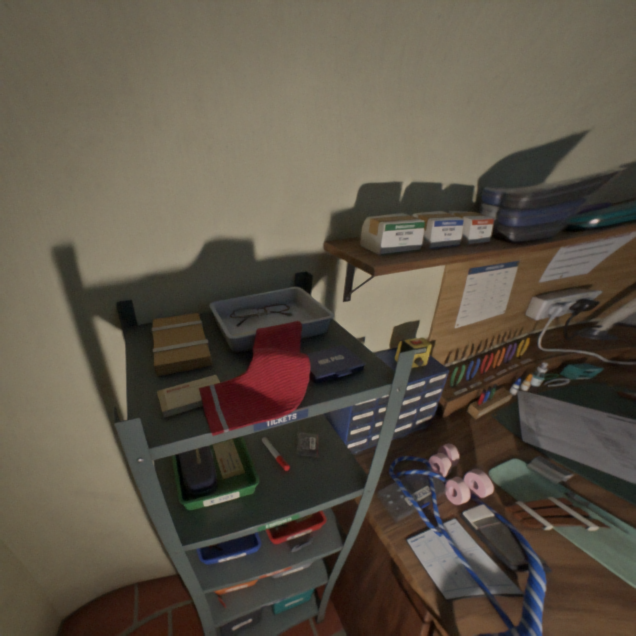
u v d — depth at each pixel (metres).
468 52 0.659
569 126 0.829
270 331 0.591
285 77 0.579
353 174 0.717
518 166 0.843
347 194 0.736
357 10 0.560
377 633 0.892
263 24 0.523
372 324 0.947
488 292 1.031
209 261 0.713
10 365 0.683
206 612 0.785
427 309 0.988
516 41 0.685
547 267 1.084
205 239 0.688
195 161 0.613
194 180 0.629
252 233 0.713
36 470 0.837
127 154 0.572
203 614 0.786
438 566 0.647
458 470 0.853
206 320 0.726
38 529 0.953
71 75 0.480
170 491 0.679
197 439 0.451
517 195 0.710
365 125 0.670
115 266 0.660
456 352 1.118
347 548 0.815
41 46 0.463
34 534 0.958
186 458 0.696
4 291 0.610
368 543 0.848
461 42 0.646
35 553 1.002
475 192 0.840
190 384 0.523
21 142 0.500
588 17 0.718
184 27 0.494
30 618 1.062
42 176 0.540
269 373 0.494
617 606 0.671
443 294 0.960
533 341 1.244
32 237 0.585
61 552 1.042
